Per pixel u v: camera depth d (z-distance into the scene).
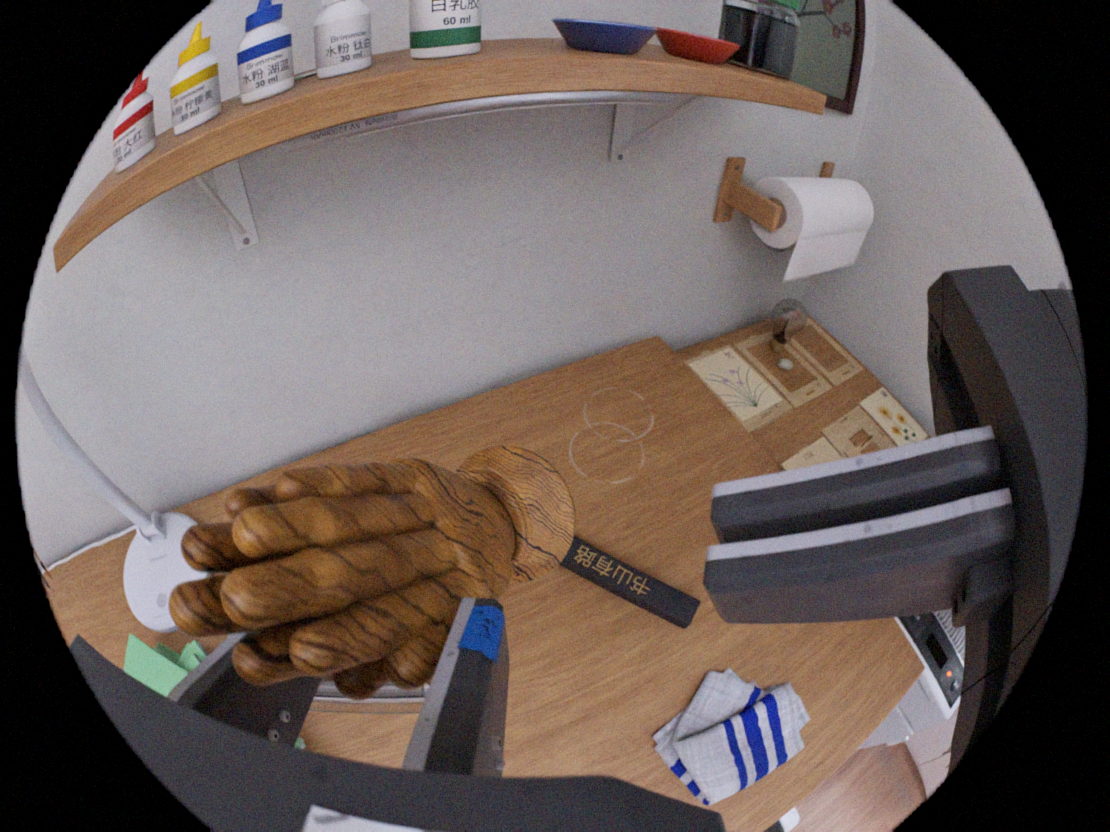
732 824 0.277
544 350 0.629
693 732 0.337
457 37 0.197
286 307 0.402
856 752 0.828
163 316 0.327
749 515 0.083
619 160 0.457
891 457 0.069
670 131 0.459
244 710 0.059
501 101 0.232
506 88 0.207
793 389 0.701
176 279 0.314
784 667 0.381
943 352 0.093
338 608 0.068
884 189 0.594
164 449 0.417
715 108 0.455
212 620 0.051
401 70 0.180
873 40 0.419
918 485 0.064
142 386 0.354
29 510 0.269
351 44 0.179
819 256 0.563
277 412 0.480
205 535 0.059
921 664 0.359
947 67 0.297
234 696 0.058
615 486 0.517
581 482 0.519
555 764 0.327
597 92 0.251
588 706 0.364
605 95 0.255
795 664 0.382
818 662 0.381
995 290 0.061
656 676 0.382
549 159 0.427
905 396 0.707
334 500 0.083
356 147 0.330
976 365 0.065
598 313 0.627
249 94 0.168
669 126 0.453
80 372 0.288
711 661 0.390
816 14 0.362
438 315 0.505
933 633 0.545
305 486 0.078
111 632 0.321
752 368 0.717
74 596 0.324
